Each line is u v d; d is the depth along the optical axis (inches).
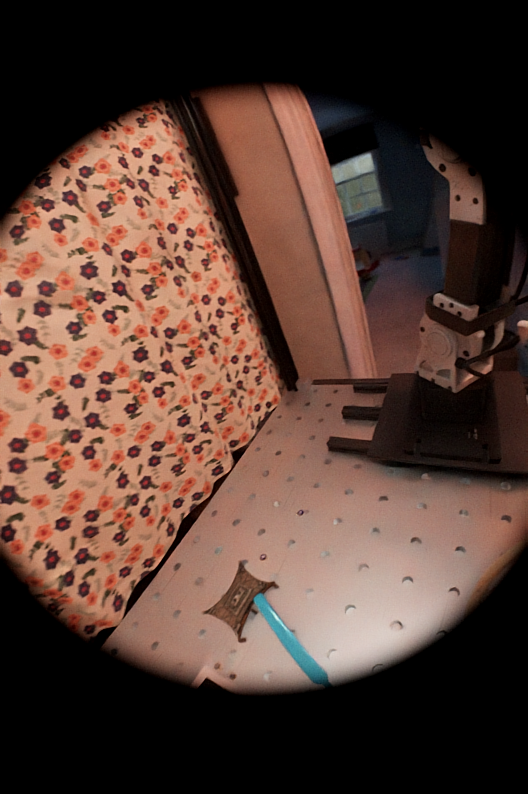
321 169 36.65
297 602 11.57
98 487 13.24
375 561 11.86
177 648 11.21
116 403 14.34
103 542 13.44
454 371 12.70
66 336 12.27
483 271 9.35
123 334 14.51
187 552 15.90
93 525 12.96
